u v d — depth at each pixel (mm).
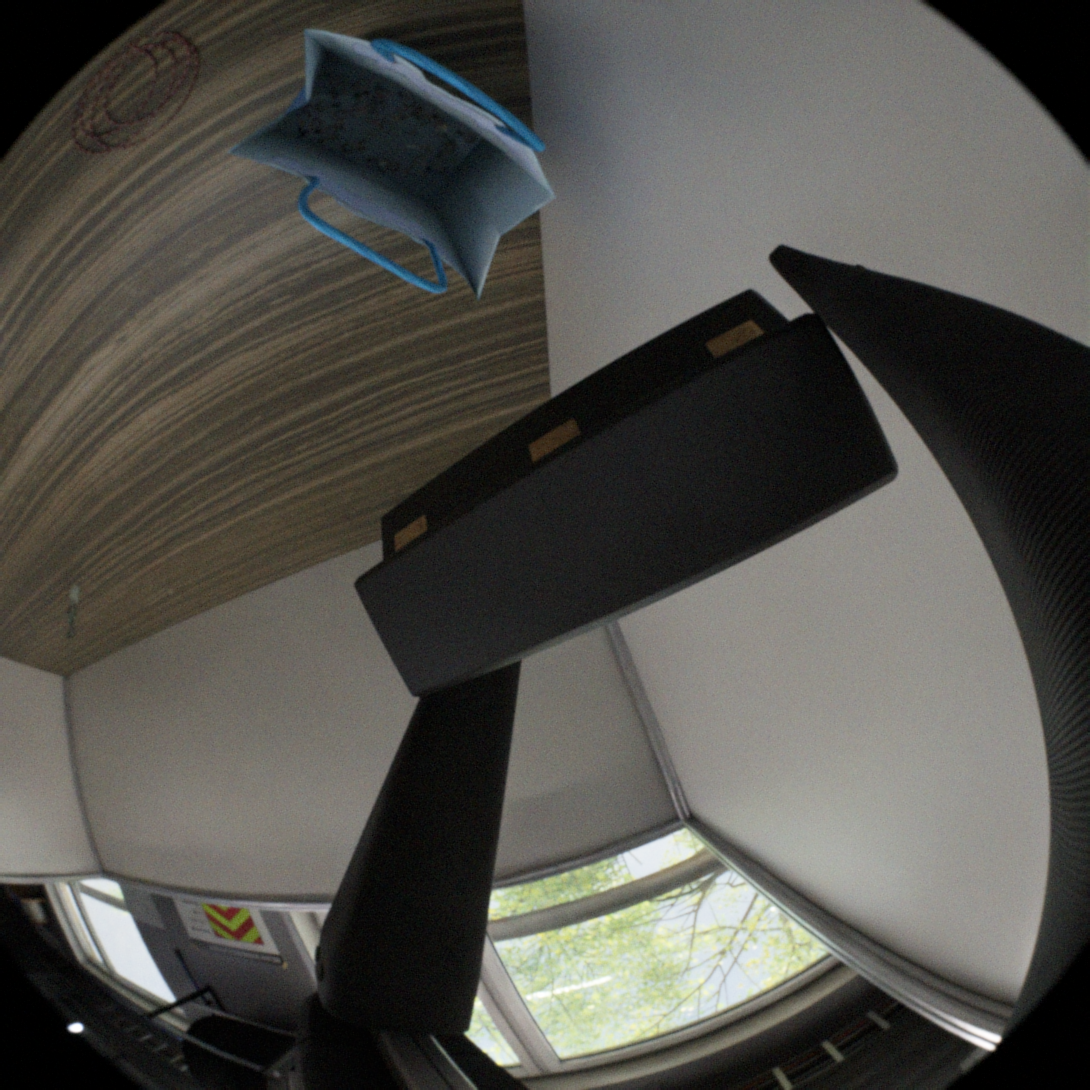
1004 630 79
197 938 912
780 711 261
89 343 224
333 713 743
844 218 87
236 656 791
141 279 216
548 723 726
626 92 136
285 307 349
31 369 176
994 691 83
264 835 640
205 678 772
